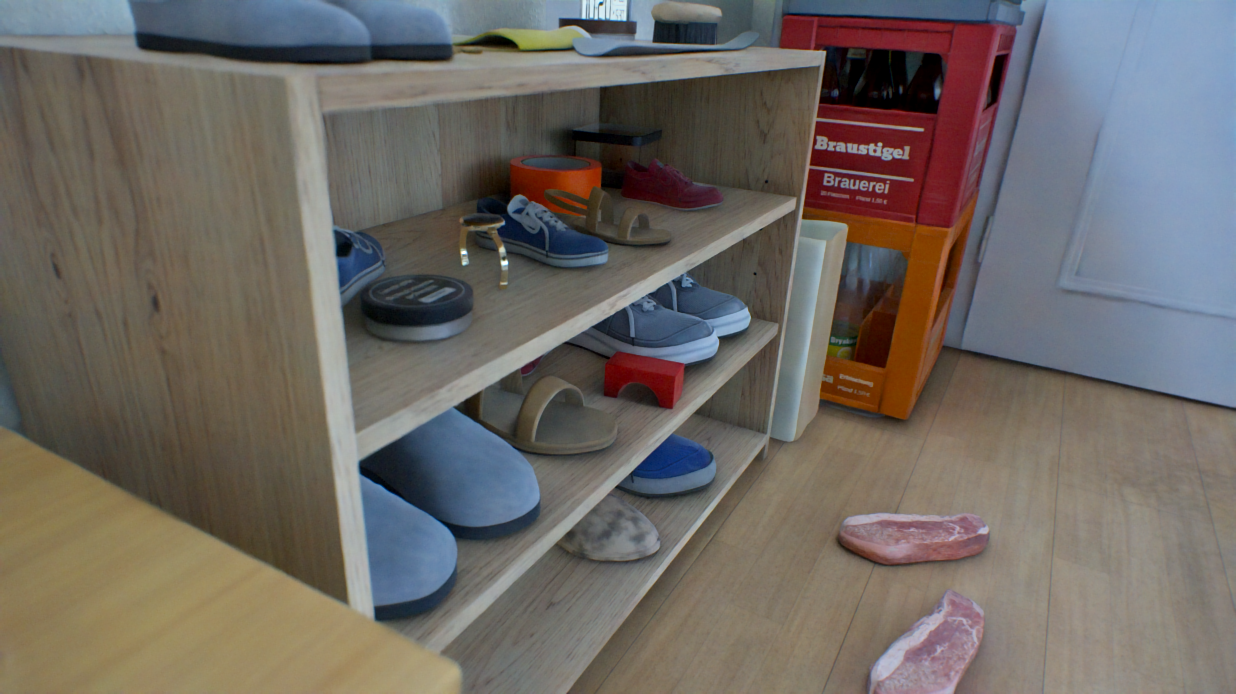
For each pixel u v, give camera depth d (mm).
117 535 353
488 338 530
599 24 722
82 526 358
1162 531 1052
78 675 280
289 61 367
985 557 982
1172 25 1267
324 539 413
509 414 777
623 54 594
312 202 337
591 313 596
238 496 443
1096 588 936
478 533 603
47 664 284
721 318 988
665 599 885
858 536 969
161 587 323
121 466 505
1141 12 1277
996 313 1551
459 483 603
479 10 898
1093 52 1331
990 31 1041
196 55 394
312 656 293
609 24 724
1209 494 1144
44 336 497
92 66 373
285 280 355
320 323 357
